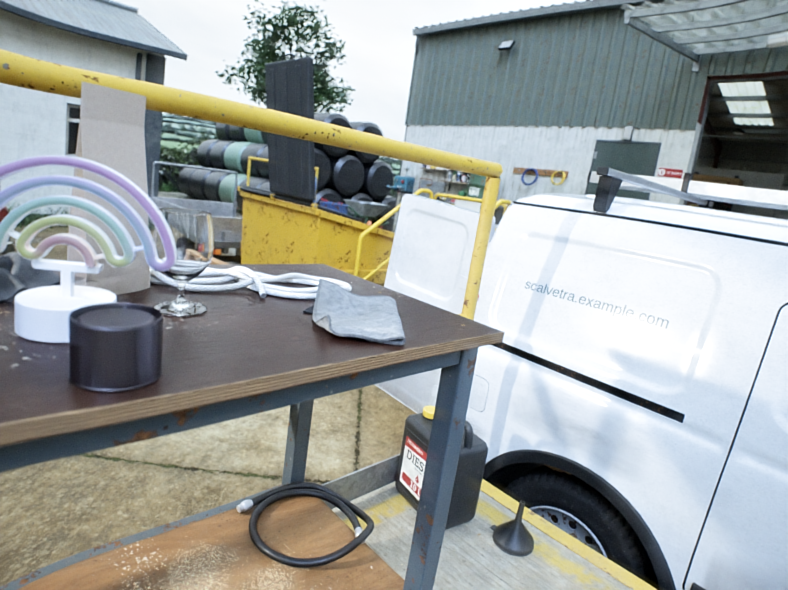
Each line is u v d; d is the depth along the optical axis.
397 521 1.463
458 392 0.762
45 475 2.280
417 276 2.417
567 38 7.410
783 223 1.530
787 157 14.915
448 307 2.283
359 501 1.529
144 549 0.893
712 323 1.436
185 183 17.871
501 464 1.908
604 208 1.742
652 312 1.569
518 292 1.914
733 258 1.441
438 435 0.791
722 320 1.420
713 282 1.467
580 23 7.222
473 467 1.436
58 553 1.863
